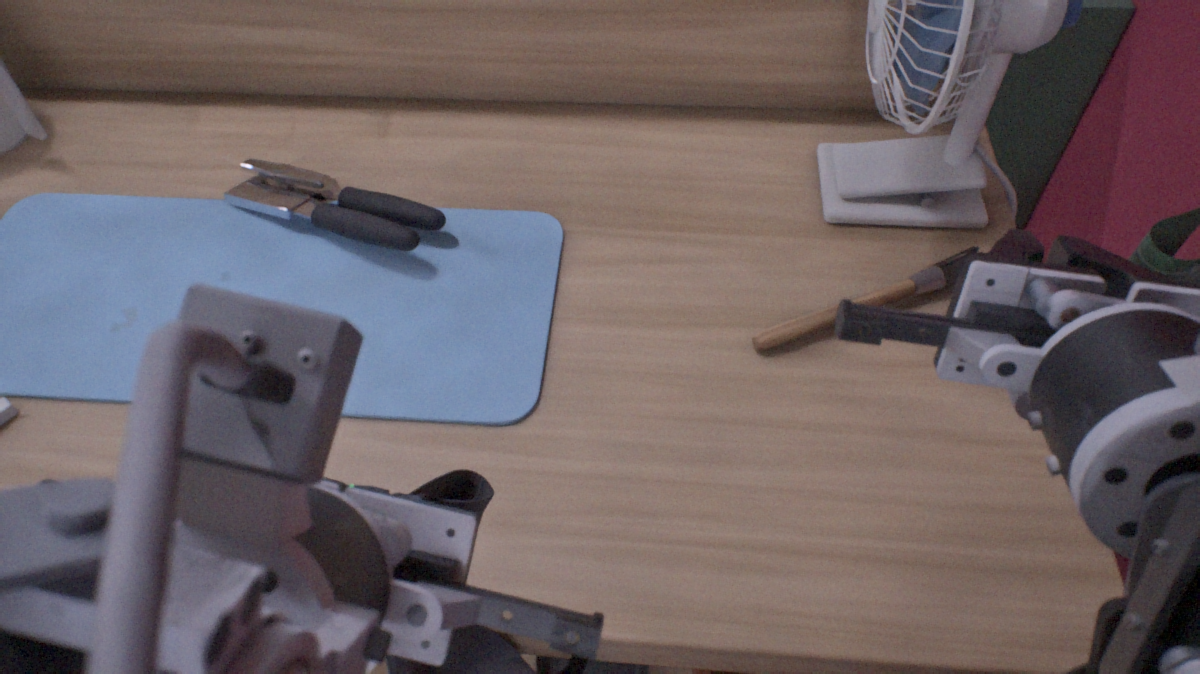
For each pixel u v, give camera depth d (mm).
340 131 780
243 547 190
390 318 636
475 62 767
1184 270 828
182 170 755
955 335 289
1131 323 254
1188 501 196
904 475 546
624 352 614
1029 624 485
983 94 618
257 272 670
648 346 617
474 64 769
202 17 757
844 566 510
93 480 142
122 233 703
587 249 678
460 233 688
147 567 104
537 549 524
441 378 601
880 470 549
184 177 749
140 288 664
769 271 656
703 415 579
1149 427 224
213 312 181
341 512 230
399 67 779
